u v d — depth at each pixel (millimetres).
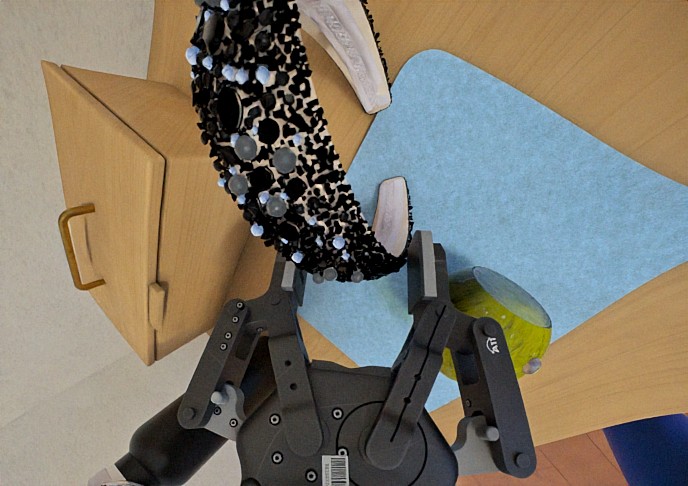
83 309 479
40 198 274
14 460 481
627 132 98
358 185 187
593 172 109
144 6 205
